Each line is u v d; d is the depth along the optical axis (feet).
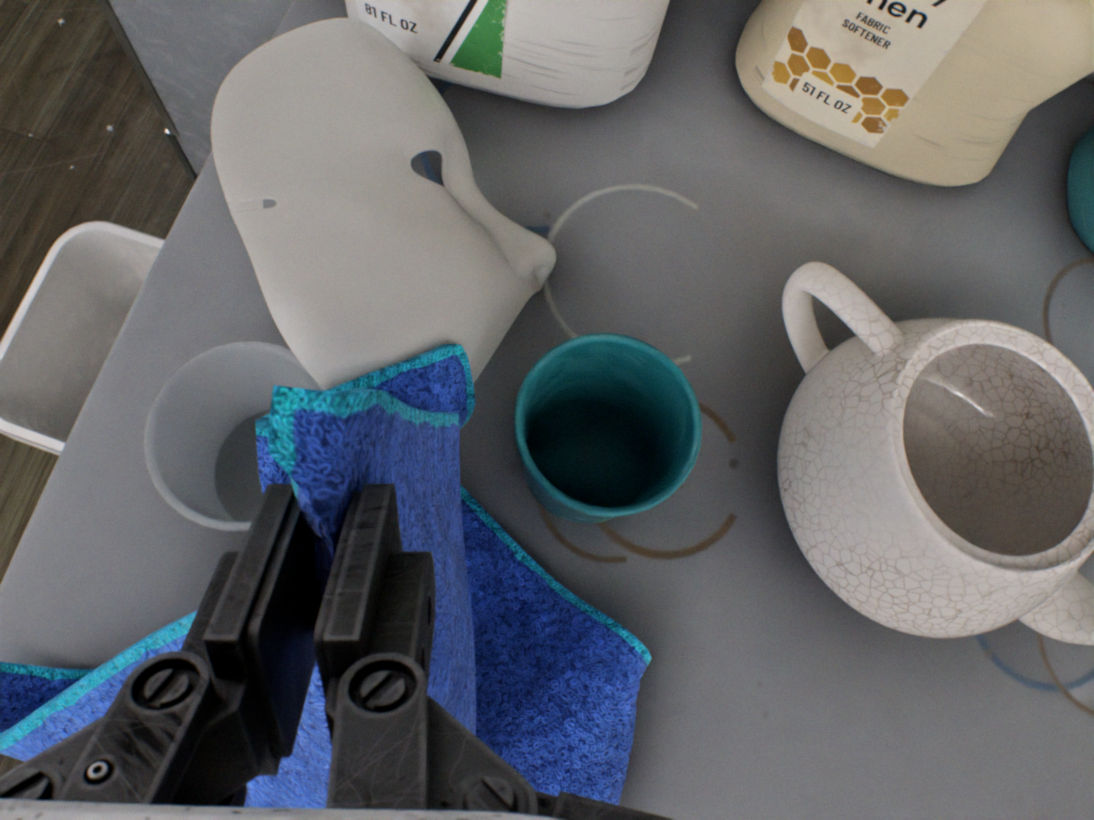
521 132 1.311
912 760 1.089
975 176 1.297
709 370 1.223
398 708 0.358
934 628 0.993
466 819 0.264
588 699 0.993
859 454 0.949
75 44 4.663
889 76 1.135
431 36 1.198
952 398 1.203
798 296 1.050
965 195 1.354
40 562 1.064
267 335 1.180
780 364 1.236
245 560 0.427
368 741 0.343
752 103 1.366
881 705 1.106
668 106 1.349
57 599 1.053
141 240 2.983
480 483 1.147
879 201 1.334
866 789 1.073
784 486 1.063
